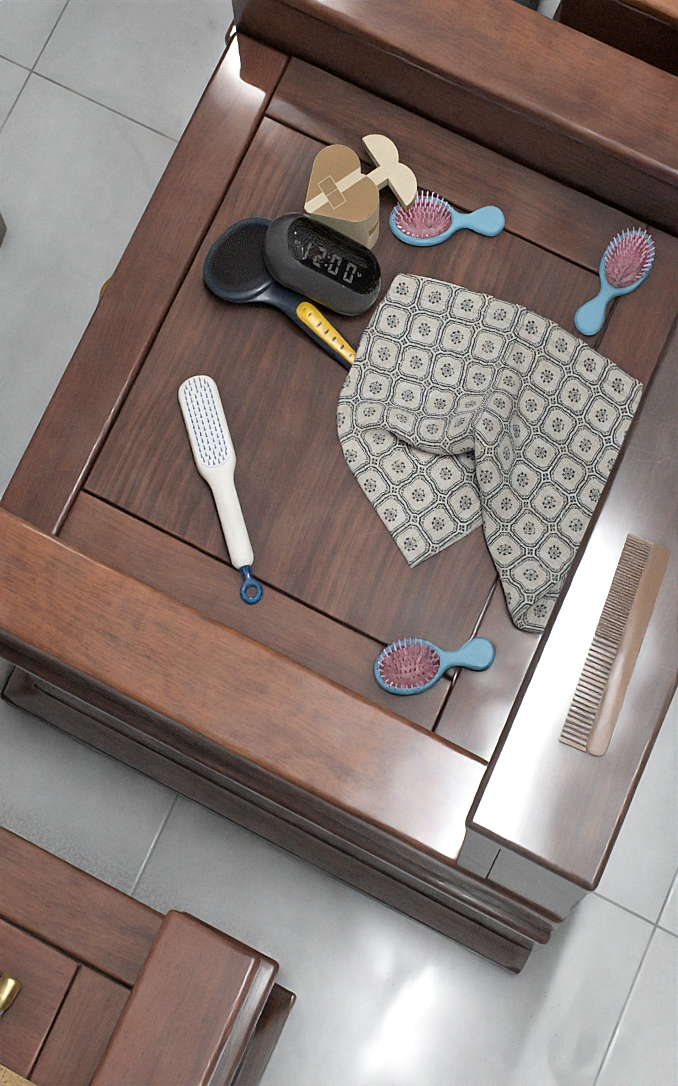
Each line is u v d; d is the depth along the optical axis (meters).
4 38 2.573
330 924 2.272
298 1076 2.229
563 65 1.986
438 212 2.061
